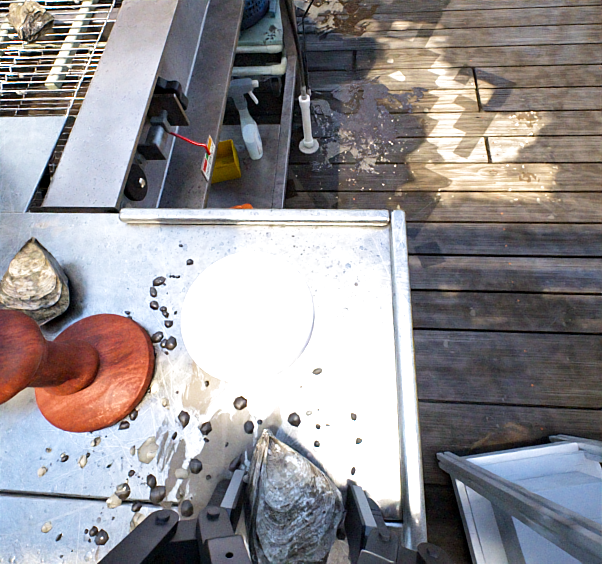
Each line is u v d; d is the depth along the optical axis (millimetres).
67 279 235
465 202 1284
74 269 241
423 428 1006
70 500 187
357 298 220
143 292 231
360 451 187
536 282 1151
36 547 179
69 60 351
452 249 1215
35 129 297
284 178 1110
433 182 1326
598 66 1500
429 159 1368
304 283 209
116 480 189
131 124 290
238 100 943
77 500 187
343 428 192
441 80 1526
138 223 252
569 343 1070
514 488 588
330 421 194
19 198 268
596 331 1079
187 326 201
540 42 1578
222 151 1122
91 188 267
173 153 466
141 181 361
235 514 141
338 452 187
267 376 191
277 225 244
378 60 1599
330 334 212
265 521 143
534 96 1458
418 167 1357
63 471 192
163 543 113
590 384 1023
